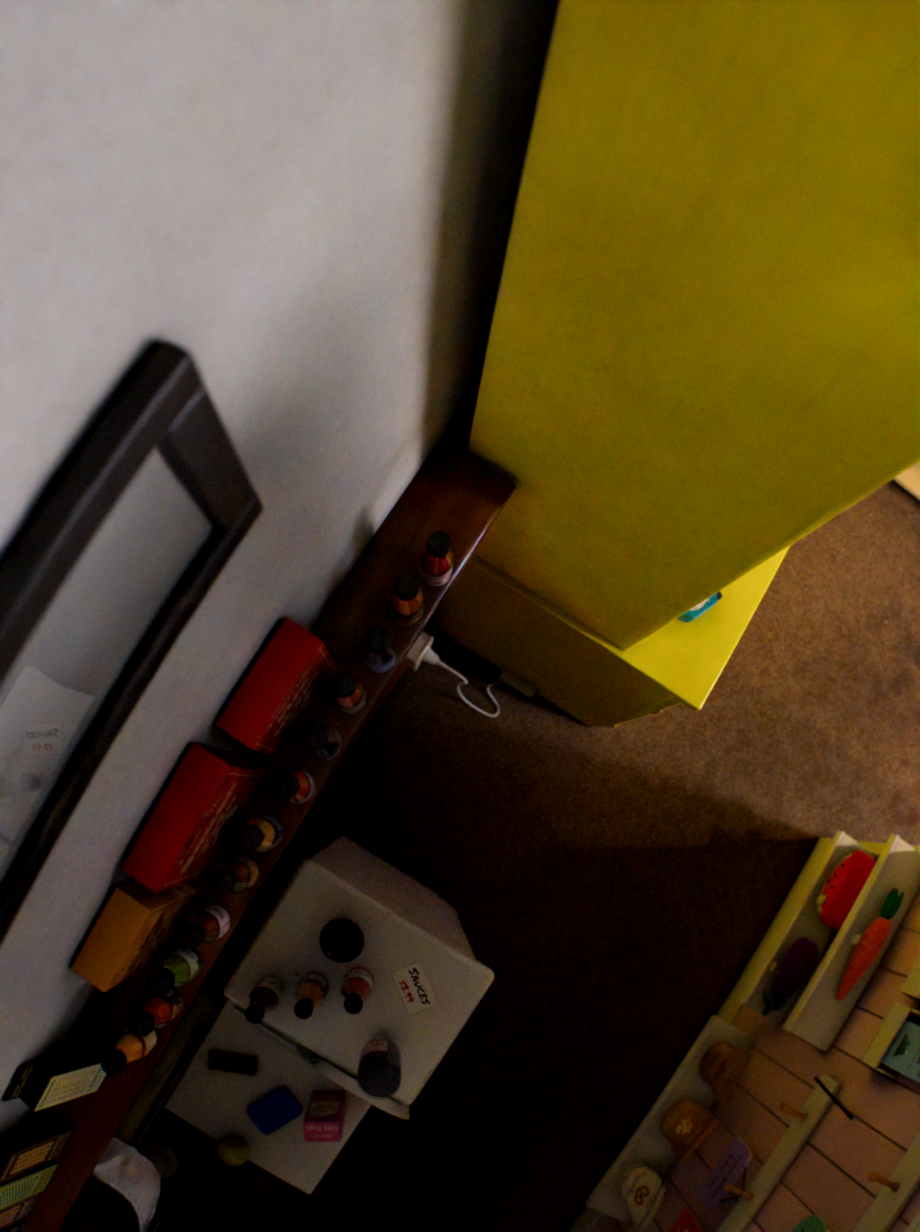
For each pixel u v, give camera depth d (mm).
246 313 442
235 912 1102
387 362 736
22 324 277
